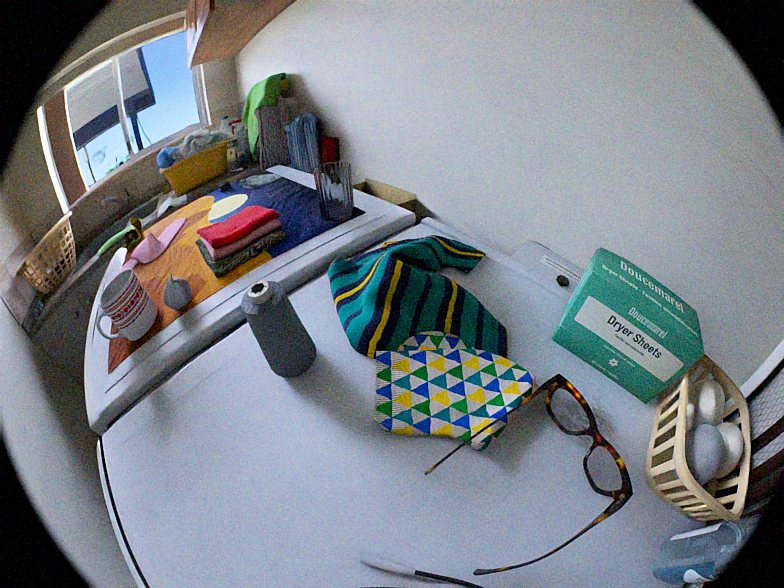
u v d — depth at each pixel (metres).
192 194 0.856
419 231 0.445
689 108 0.114
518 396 0.218
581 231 0.381
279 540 0.135
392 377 0.249
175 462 0.162
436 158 0.525
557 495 0.160
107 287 0.216
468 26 0.271
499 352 0.267
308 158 0.746
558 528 0.137
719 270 0.183
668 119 0.155
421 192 0.616
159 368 0.236
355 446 0.204
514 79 0.301
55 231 0.356
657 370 0.180
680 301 0.177
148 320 0.261
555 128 0.312
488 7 0.220
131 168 0.792
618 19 0.100
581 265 0.413
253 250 0.376
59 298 0.407
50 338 0.382
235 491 0.159
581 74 0.217
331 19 0.409
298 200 0.537
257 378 0.245
